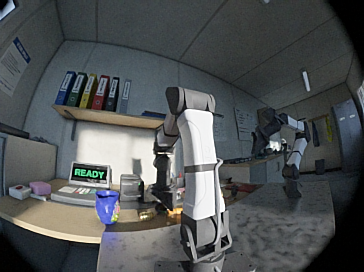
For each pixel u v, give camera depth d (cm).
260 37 99.1
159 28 108.3
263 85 198.5
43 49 64.9
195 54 147.2
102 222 28.5
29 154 37.2
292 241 8.9
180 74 156.0
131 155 102.0
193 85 160.3
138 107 117.6
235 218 29.5
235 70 170.5
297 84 165.9
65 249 37.2
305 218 13.0
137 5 78.6
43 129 70.6
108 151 94.3
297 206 20.7
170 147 40.1
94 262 40.2
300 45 82.2
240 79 192.2
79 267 28.9
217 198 15.1
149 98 125.7
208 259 10.0
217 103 172.2
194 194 16.3
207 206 14.8
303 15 43.2
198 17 92.5
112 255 13.8
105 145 94.5
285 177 38.0
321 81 124.8
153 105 125.4
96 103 74.3
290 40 83.8
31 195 24.9
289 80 162.2
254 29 91.2
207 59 154.7
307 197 22.0
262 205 32.9
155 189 38.0
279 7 52.3
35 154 43.0
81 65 100.9
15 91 44.0
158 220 37.4
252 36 101.6
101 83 79.3
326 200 12.5
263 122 219.1
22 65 44.5
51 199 31.6
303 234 8.5
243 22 87.1
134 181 59.9
